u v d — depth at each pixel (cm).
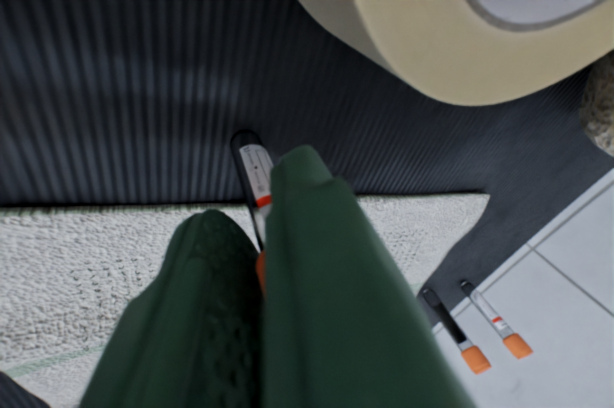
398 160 16.0
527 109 16.7
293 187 5.3
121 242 12.8
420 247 22.7
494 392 44.0
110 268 13.7
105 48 8.6
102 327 14.7
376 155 15.2
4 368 15.1
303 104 11.9
